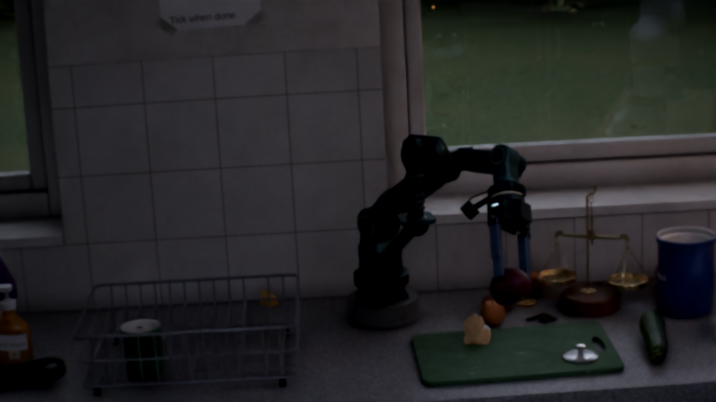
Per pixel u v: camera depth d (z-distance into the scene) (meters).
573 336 3.067
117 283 3.174
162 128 3.302
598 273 3.412
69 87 3.273
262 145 3.317
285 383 2.921
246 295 3.407
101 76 3.268
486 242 3.387
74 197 3.338
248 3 3.239
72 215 3.349
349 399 2.849
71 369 3.061
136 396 2.911
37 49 3.412
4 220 3.503
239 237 3.371
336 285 3.406
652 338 2.960
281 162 3.328
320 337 3.172
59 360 2.974
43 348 3.185
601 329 3.096
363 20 3.257
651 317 3.027
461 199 3.471
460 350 3.029
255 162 3.327
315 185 3.344
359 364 3.016
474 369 2.929
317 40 3.267
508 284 2.749
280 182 3.340
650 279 3.411
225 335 3.150
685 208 3.372
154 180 3.332
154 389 2.941
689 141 3.521
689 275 3.130
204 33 3.257
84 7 3.235
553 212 3.368
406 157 2.761
